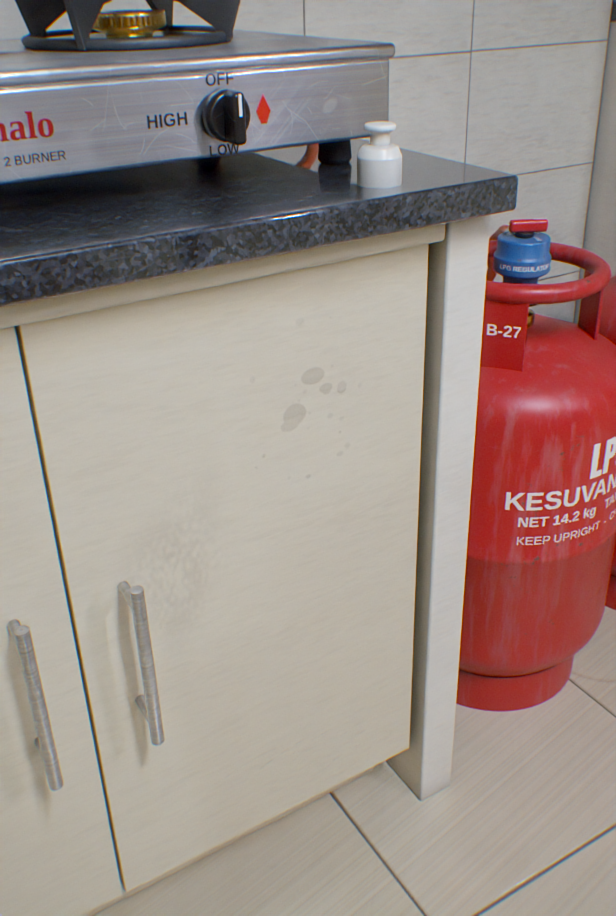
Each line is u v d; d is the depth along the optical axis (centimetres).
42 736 72.6
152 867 92.2
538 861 103.9
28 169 64.9
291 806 100.4
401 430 86.1
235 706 89.2
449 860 104.3
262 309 72.6
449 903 99.5
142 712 80.6
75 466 69.3
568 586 112.4
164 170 80.7
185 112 69.2
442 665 102.6
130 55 70.7
